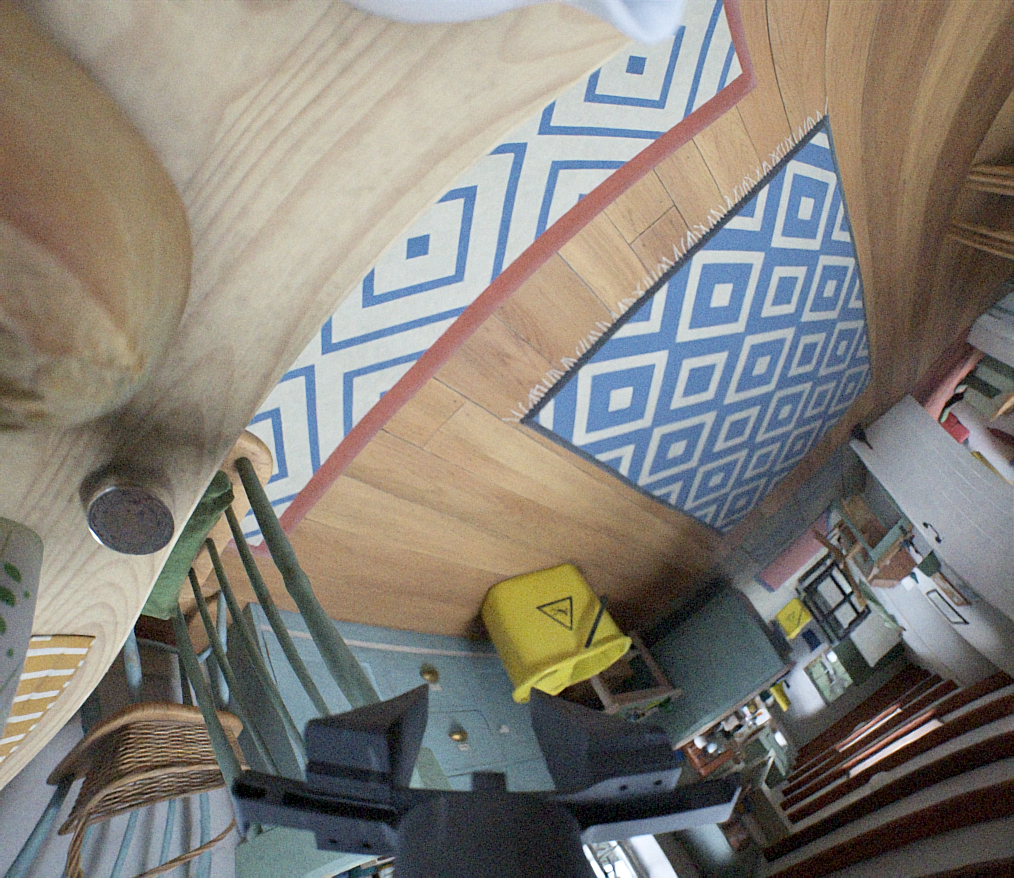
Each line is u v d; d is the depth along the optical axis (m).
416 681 1.878
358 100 0.145
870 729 5.272
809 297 1.723
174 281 0.119
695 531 2.720
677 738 3.249
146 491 0.196
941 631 4.381
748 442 2.276
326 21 0.120
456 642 2.277
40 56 0.078
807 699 7.684
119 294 0.092
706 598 3.589
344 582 1.672
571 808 0.144
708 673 3.325
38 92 0.075
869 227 1.605
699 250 1.334
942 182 1.614
